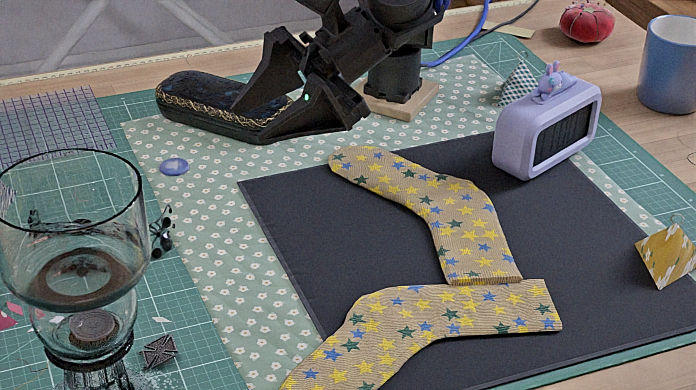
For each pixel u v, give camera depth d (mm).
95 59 3066
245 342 919
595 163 1164
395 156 1150
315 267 1001
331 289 975
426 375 887
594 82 1323
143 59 1348
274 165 1148
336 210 1078
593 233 1054
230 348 912
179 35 3141
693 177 1151
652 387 889
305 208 1079
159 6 3068
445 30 1435
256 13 3196
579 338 928
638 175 1147
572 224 1066
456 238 1030
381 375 875
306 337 926
